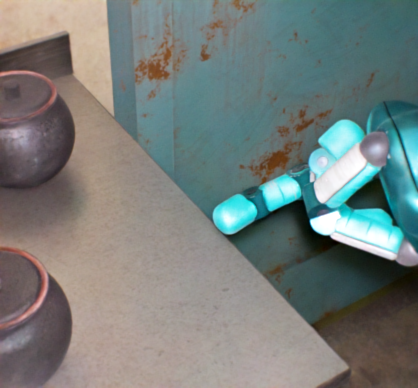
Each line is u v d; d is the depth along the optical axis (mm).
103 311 630
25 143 685
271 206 543
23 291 534
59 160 713
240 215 536
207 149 1202
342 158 477
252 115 1215
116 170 758
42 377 543
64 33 846
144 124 1086
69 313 562
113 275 658
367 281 1690
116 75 932
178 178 1203
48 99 698
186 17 1037
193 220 708
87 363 593
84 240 688
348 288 1662
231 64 1130
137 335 613
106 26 885
